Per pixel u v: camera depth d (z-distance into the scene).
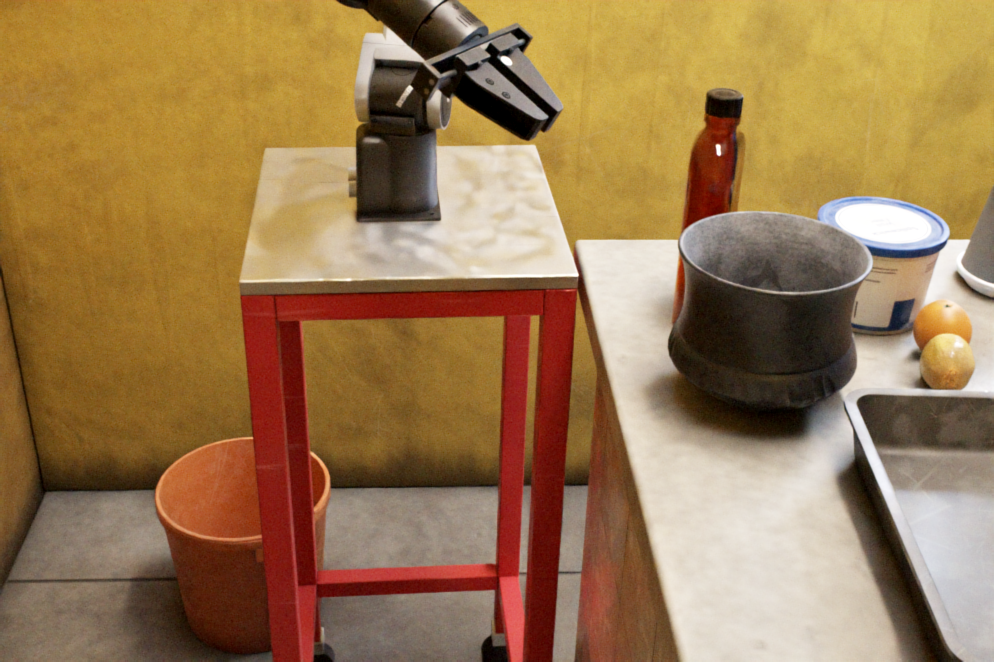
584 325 2.150
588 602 1.398
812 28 1.903
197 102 1.914
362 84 1.242
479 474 2.300
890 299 1.087
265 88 1.908
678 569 0.824
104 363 2.140
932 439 0.942
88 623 1.974
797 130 1.986
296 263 1.198
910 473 0.919
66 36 1.852
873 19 1.901
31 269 2.043
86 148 1.942
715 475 0.918
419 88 0.991
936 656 0.748
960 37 1.922
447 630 1.979
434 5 1.021
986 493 0.900
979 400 0.930
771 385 0.934
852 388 1.030
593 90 1.936
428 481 2.302
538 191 1.368
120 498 2.259
